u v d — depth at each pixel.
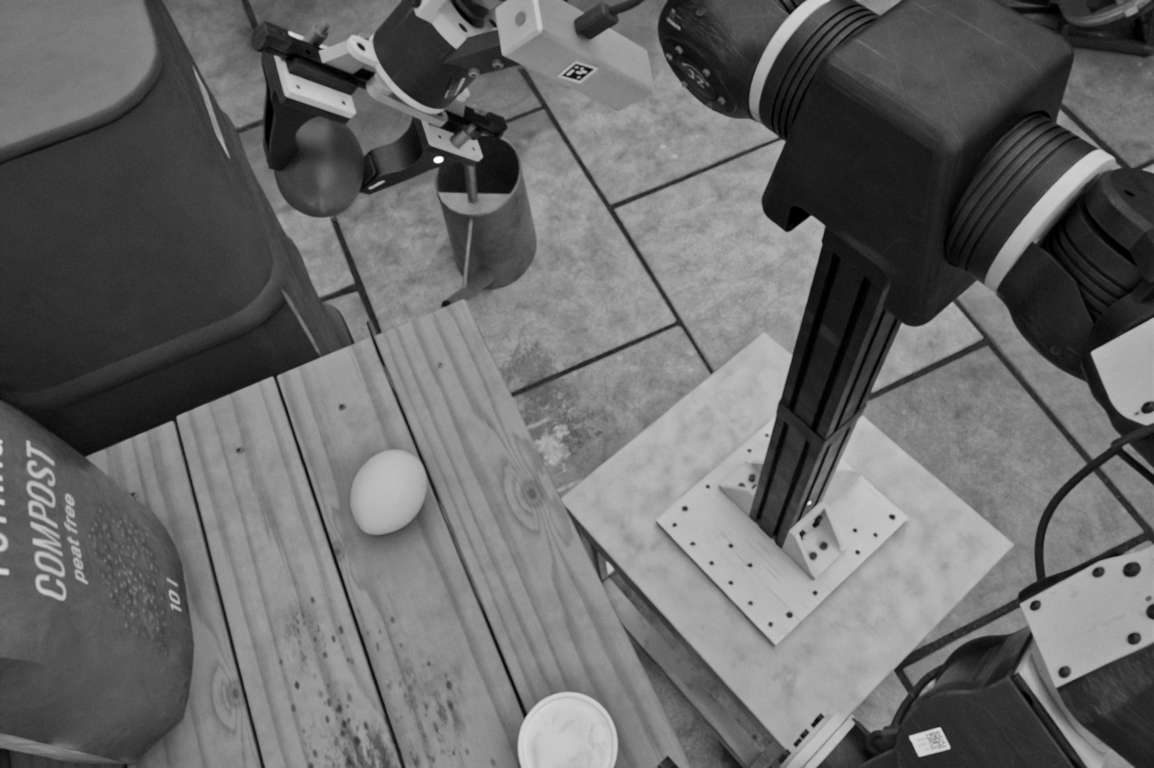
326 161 0.538
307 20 2.477
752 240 2.005
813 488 1.012
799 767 0.444
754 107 0.612
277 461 0.843
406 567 0.784
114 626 0.637
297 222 2.118
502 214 1.805
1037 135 0.509
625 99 0.459
